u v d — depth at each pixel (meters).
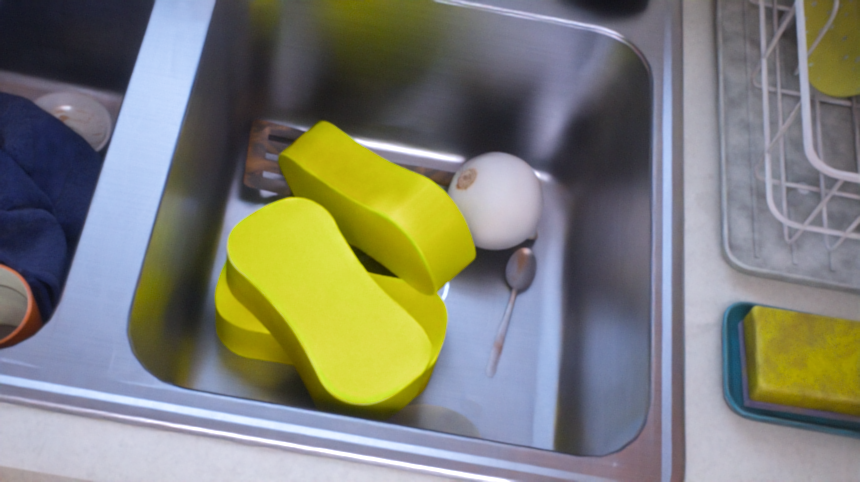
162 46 0.924
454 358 1.034
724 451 0.809
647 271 0.880
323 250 0.956
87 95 1.093
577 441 0.969
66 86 1.120
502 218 1.030
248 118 1.114
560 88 1.057
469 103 1.086
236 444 0.766
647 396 0.822
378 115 1.114
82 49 1.088
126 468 0.747
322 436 0.772
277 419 0.775
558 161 1.128
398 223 0.925
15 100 1.058
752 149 0.945
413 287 1.002
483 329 1.052
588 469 0.786
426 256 0.932
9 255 0.953
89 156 1.051
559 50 1.021
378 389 0.899
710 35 1.012
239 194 1.089
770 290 0.883
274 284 0.934
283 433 0.769
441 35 1.022
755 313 0.829
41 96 1.086
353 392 0.895
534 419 1.012
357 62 1.061
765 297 0.879
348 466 0.768
